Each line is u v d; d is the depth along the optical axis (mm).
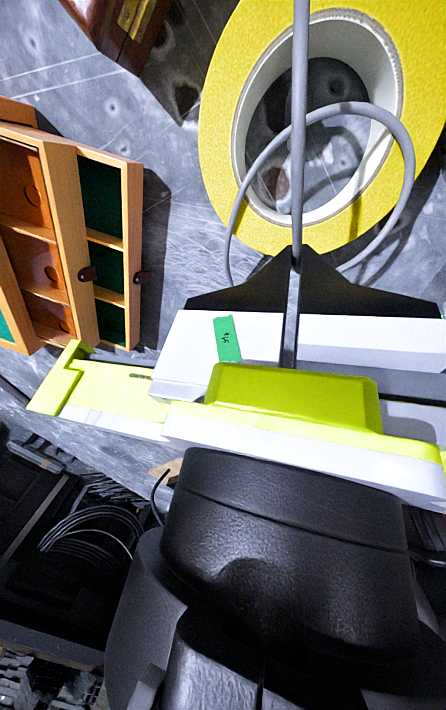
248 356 66
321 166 151
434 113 102
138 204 178
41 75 156
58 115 167
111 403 80
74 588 1560
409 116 105
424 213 153
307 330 66
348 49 111
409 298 68
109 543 2016
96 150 158
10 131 131
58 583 1527
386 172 117
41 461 1723
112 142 169
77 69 150
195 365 68
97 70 148
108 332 270
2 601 1490
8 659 973
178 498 52
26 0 137
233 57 106
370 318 64
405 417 50
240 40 103
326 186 156
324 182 155
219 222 185
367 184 122
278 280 88
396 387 62
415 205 151
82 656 1107
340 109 106
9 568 1611
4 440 1805
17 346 233
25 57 152
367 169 128
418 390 60
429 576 258
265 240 150
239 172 135
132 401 78
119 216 190
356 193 125
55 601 1480
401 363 62
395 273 178
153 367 90
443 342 56
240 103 115
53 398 85
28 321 223
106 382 85
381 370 65
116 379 85
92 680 1077
